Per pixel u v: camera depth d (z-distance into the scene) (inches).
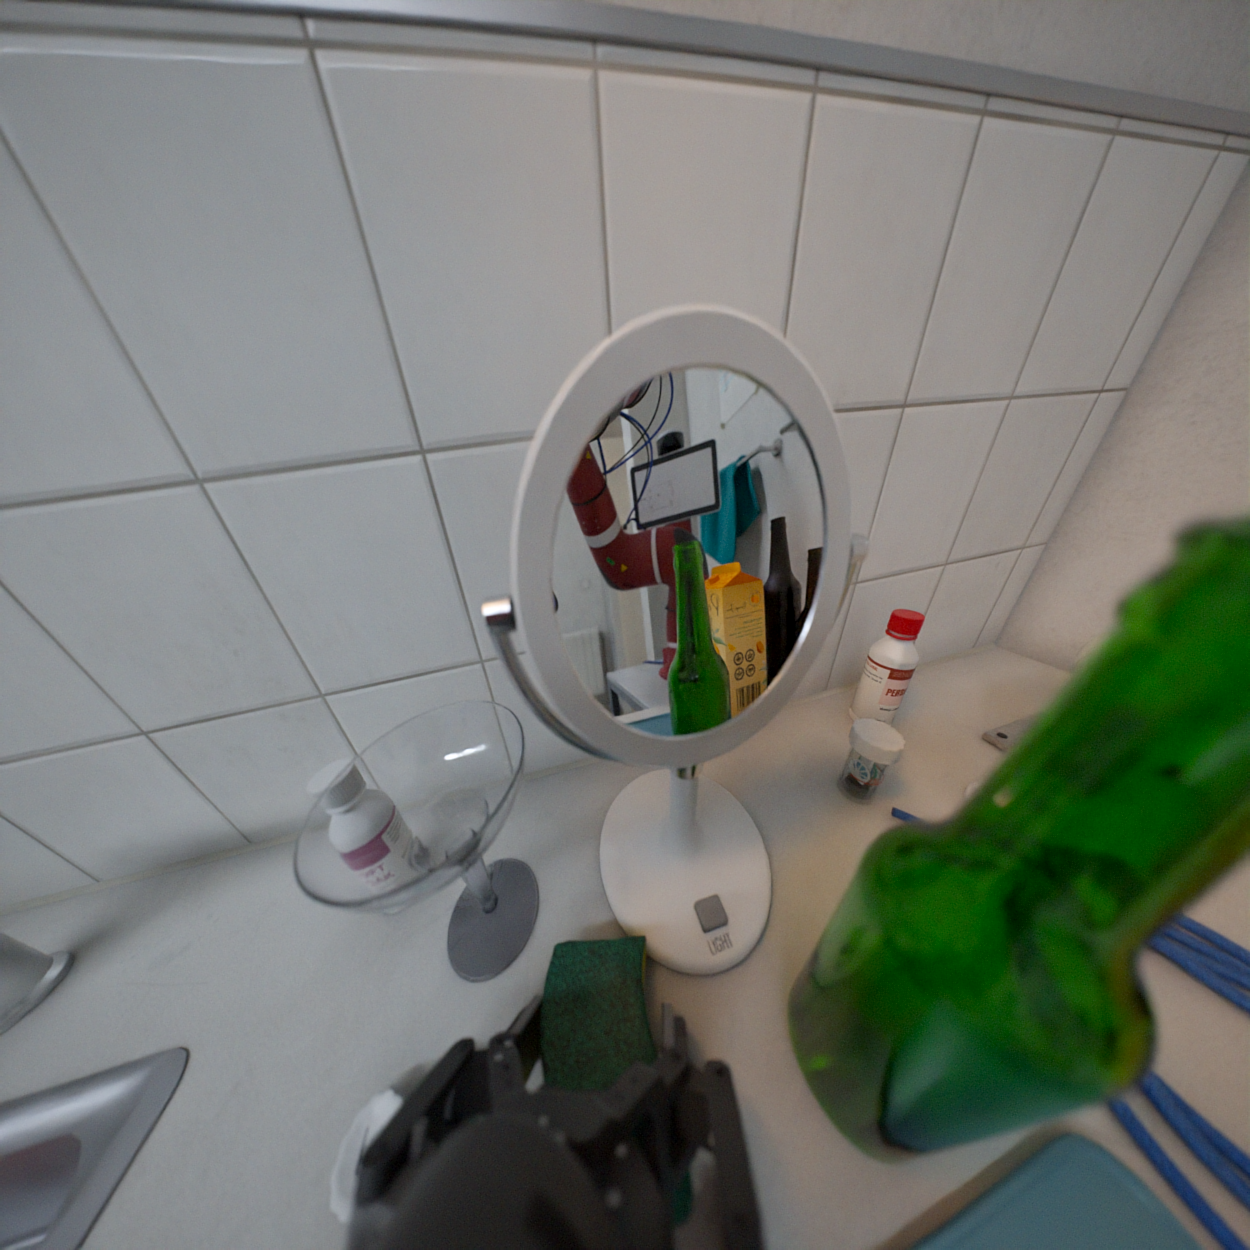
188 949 8.82
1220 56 8.32
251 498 7.38
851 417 9.98
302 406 6.93
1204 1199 4.26
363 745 10.88
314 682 9.57
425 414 7.53
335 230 5.98
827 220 7.68
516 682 5.75
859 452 10.56
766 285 7.99
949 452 11.39
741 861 8.80
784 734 13.64
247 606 8.30
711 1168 3.28
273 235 5.81
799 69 6.47
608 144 6.33
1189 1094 5.12
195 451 6.80
